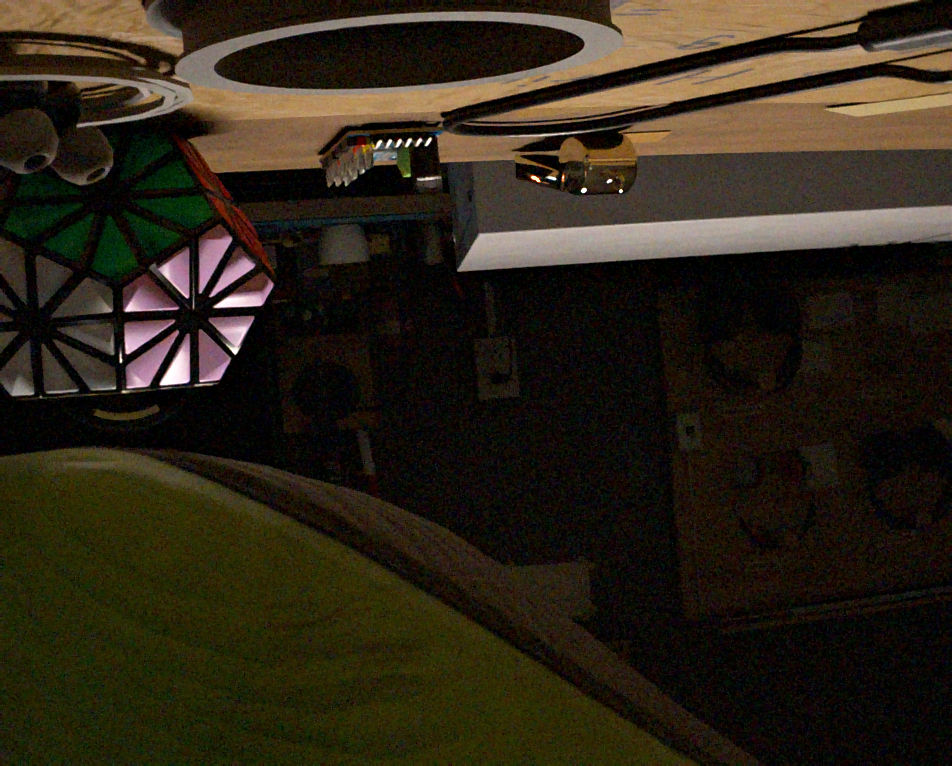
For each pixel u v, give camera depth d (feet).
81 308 1.180
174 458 0.169
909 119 1.539
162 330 1.219
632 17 0.940
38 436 7.412
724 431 9.224
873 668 9.624
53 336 1.203
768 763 9.429
